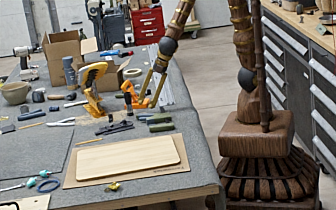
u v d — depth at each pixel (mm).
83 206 2073
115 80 3316
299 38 3751
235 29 2832
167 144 2447
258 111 2904
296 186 2857
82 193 2150
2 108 3306
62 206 2072
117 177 2232
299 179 2887
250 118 2921
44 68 4093
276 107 4648
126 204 2085
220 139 2873
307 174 2943
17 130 2913
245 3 2770
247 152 2852
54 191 2196
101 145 2566
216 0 8331
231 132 2871
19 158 2542
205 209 3494
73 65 3347
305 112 3867
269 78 4900
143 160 2322
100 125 2825
